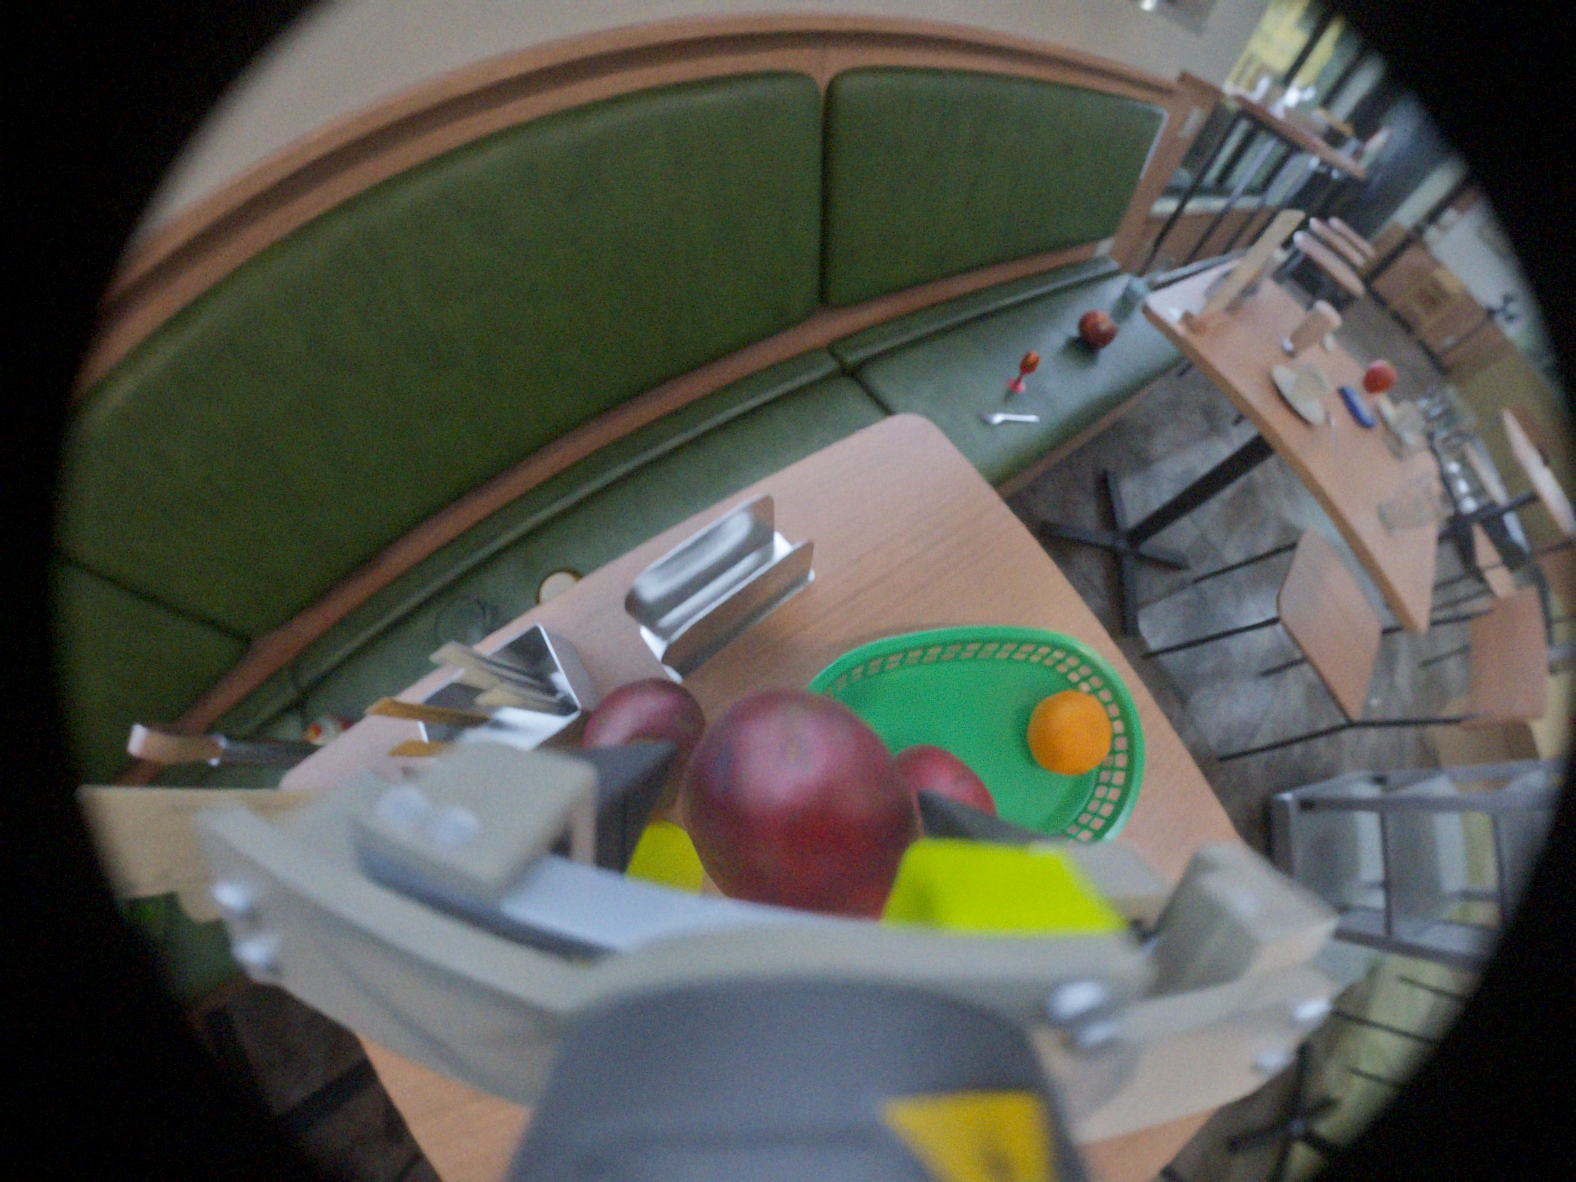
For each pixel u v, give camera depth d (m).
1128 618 1.136
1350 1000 0.736
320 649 0.538
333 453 0.401
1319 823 0.840
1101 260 1.119
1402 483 0.502
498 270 0.397
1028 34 0.469
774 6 0.328
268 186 0.185
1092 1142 0.190
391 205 0.278
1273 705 1.110
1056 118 0.615
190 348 0.217
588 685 0.283
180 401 0.232
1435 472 0.548
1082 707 0.266
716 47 0.337
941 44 0.436
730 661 0.312
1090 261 1.114
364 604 0.580
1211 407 1.594
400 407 0.430
